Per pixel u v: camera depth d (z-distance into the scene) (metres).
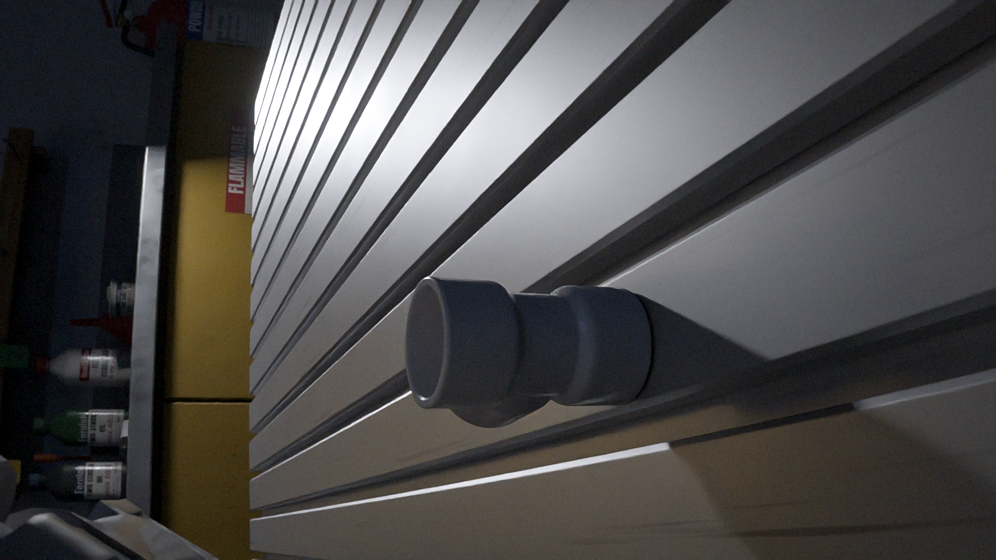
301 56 0.602
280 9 2.018
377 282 0.356
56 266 1.589
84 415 1.328
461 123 0.280
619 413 0.172
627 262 0.192
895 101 0.122
